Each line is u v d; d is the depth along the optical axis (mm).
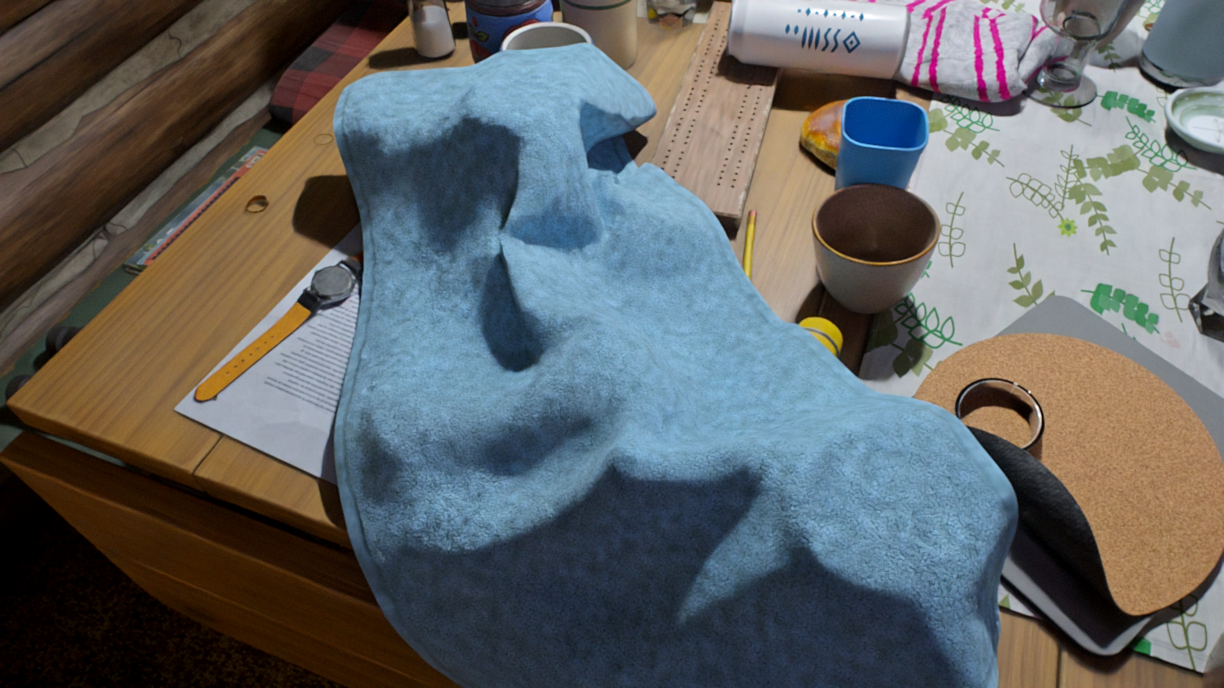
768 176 761
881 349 626
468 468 534
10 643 1264
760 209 732
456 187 640
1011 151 771
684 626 466
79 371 632
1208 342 624
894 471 434
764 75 827
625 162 768
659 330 632
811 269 685
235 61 1480
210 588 682
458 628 523
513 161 612
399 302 644
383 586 535
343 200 751
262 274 694
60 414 607
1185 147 770
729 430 522
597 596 499
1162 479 542
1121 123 795
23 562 1348
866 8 777
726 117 785
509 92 638
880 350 625
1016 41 800
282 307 667
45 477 612
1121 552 511
